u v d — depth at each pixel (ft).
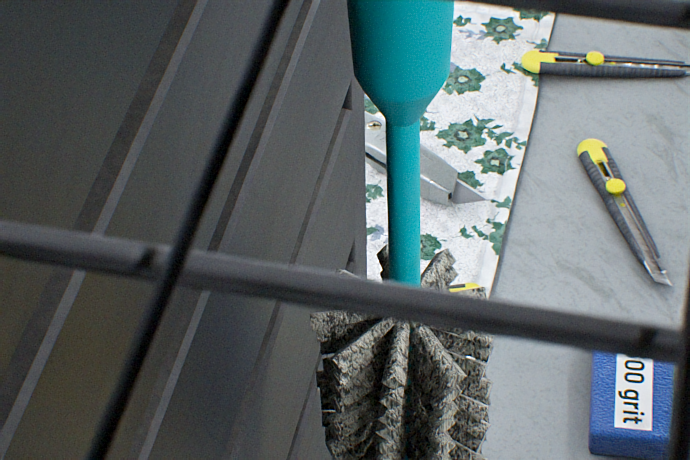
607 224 3.661
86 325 1.079
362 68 1.341
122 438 1.197
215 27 1.279
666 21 0.429
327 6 1.682
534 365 3.396
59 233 0.378
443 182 3.648
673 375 3.286
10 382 0.996
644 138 3.845
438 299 0.362
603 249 3.611
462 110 3.899
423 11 1.281
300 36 1.600
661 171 3.770
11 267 0.933
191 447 1.400
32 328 1.024
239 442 1.588
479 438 1.646
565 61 3.992
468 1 0.438
